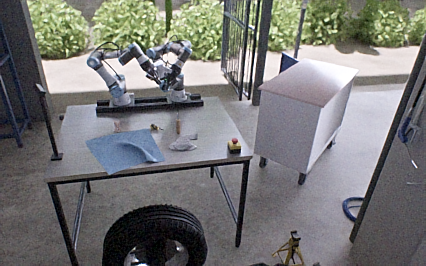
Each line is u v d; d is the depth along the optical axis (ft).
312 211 8.836
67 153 6.115
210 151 6.343
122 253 5.729
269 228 8.246
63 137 6.606
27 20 10.904
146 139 6.643
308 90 8.688
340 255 7.590
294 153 8.992
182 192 9.330
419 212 5.505
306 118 8.330
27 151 10.859
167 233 5.720
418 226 5.551
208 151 6.341
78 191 9.214
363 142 12.132
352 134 12.634
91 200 8.912
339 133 12.667
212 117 7.605
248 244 7.778
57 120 12.796
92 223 8.187
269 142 9.358
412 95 5.437
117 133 6.811
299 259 7.453
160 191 9.335
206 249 6.258
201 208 8.789
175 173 10.093
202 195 9.248
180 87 7.839
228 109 14.193
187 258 6.312
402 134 4.873
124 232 5.586
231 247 7.683
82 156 6.047
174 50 6.863
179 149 6.302
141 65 6.735
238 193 9.376
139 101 8.081
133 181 9.685
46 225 8.078
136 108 7.760
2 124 12.364
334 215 8.731
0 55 10.493
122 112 7.669
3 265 7.049
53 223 8.142
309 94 8.450
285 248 7.430
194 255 6.212
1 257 7.224
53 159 5.885
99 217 8.373
